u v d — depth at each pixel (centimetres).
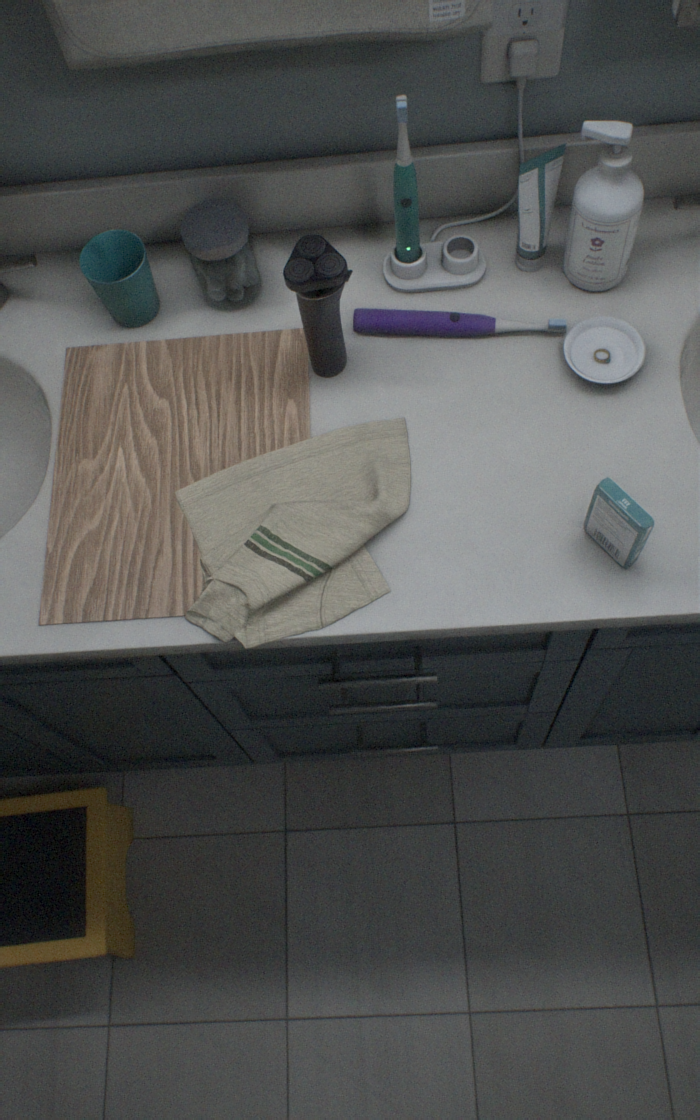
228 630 99.9
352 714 140.8
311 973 166.4
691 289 113.6
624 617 98.2
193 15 87.2
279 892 172.3
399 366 112.8
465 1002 162.6
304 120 109.3
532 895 168.4
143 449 111.0
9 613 104.3
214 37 89.2
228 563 101.8
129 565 105.2
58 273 123.0
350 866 173.0
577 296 114.6
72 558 106.1
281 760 167.8
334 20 88.3
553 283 115.6
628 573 100.0
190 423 111.9
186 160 114.0
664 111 109.9
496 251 118.3
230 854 175.7
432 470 106.9
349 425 110.1
